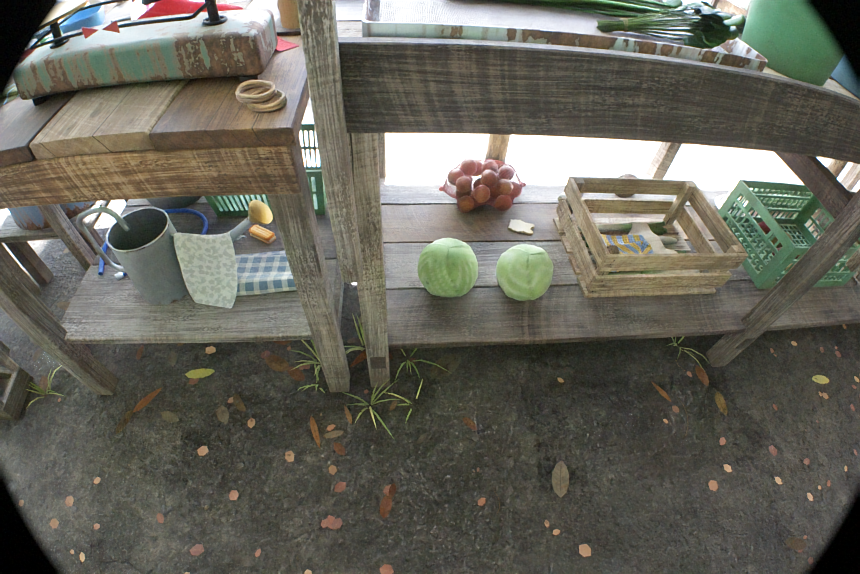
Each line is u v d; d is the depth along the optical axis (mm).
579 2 583
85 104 536
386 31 454
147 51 512
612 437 1107
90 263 1173
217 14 540
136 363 1155
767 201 1347
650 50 486
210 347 1207
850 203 784
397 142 1972
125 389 1101
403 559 896
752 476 1042
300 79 591
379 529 934
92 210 826
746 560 900
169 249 912
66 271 1355
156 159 518
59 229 1053
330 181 532
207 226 1159
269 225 1187
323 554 890
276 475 994
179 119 509
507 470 1039
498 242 1284
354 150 572
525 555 911
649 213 1365
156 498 929
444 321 1080
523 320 1098
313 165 1385
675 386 1217
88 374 987
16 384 1009
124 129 491
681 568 895
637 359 1273
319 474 1005
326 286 809
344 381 1099
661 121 530
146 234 982
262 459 1016
